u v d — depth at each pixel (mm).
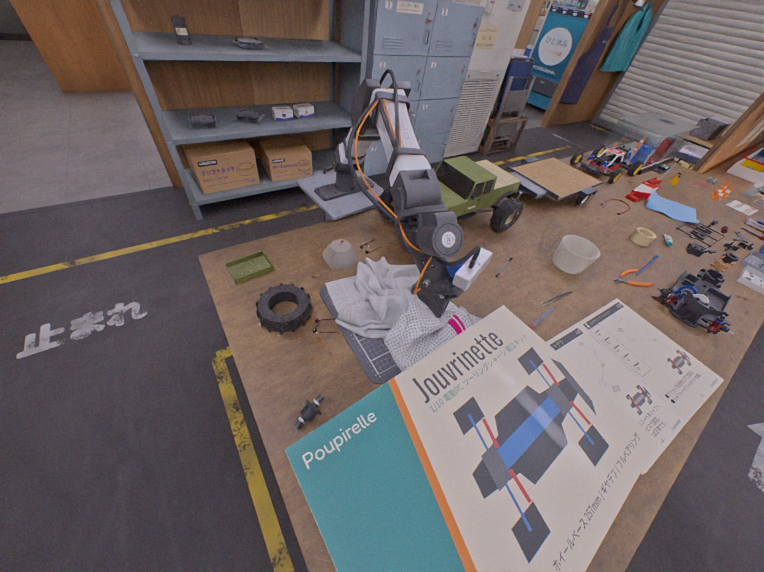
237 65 1856
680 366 664
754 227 1224
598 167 1353
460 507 353
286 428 482
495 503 360
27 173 2020
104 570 833
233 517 944
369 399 427
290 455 367
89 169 2144
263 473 1034
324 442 382
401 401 431
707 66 3649
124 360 1239
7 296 1372
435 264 523
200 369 1254
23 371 1160
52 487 938
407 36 1884
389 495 352
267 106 2055
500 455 398
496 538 337
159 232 1790
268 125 1835
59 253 1583
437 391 449
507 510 356
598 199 1218
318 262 755
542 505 365
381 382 553
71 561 836
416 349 594
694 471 1226
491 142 3240
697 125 1639
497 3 2214
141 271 1571
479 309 715
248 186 2010
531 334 548
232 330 591
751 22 3299
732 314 823
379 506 343
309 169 2169
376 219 918
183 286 1539
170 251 1695
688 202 1314
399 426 407
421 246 480
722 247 1075
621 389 608
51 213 1784
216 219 1942
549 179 1154
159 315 1405
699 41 3637
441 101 2375
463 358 494
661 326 755
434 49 2047
